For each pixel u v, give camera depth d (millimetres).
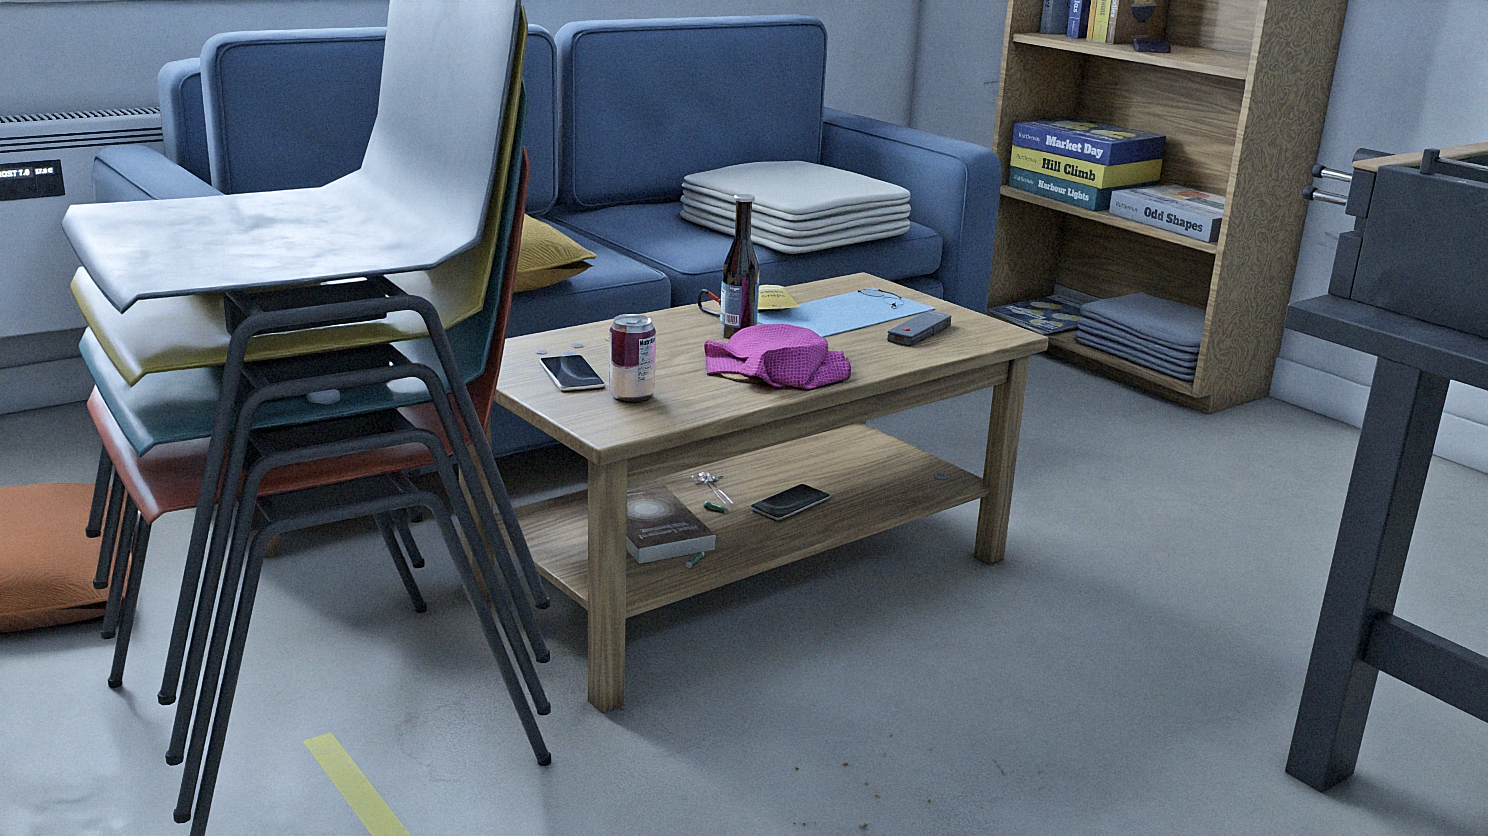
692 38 3047
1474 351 1480
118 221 1726
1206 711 2090
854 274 2668
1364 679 1873
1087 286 3781
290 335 1609
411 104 1818
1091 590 2429
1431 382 1707
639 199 3118
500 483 1707
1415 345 1506
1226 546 2613
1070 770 1937
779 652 2193
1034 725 2036
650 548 2134
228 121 2529
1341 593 1828
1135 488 2843
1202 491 2844
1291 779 1941
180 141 2696
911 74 4164
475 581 1736
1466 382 1469
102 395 1687
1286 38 2963
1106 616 2345
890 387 2149
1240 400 3321
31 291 2814
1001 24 3862
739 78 3143
